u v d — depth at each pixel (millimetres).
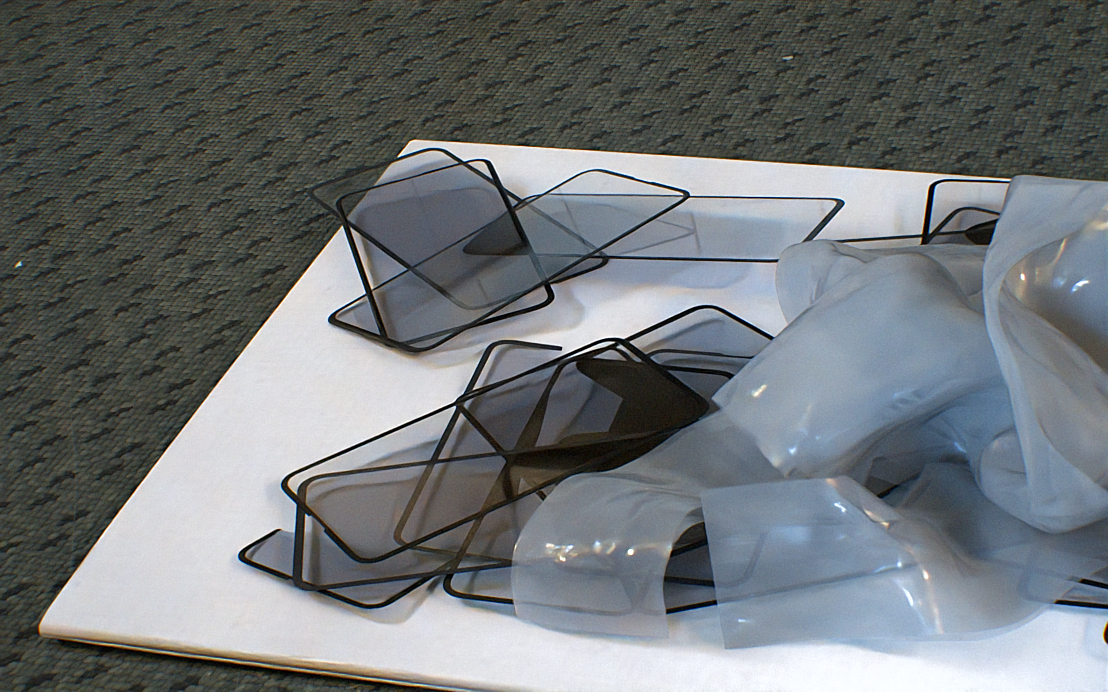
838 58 1303
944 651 870
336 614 918
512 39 1355
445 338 1049
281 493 981
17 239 1210
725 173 1181
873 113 1246
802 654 876
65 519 1004
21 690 912
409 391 1034
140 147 1283
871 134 1227
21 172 1271
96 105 1330
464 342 1062
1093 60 1278
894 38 1318
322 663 899
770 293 1075
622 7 1379
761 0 1372
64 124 1314
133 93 1339
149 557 957
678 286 1086
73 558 981
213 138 1284
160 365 1099
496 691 883
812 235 1071
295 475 979
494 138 1257
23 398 1085
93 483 1024
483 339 1062
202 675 912
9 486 1027
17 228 1219
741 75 1295
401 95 1308
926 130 1226
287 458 1002
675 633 892
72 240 1204
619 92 1289
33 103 1340
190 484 996
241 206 1218
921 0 1356
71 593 943
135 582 945
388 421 1016
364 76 1331
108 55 1384
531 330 1064
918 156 1204
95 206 1232
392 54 1352
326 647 904
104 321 1135
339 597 916
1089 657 861
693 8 1370
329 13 1406
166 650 917
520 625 903
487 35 1362
